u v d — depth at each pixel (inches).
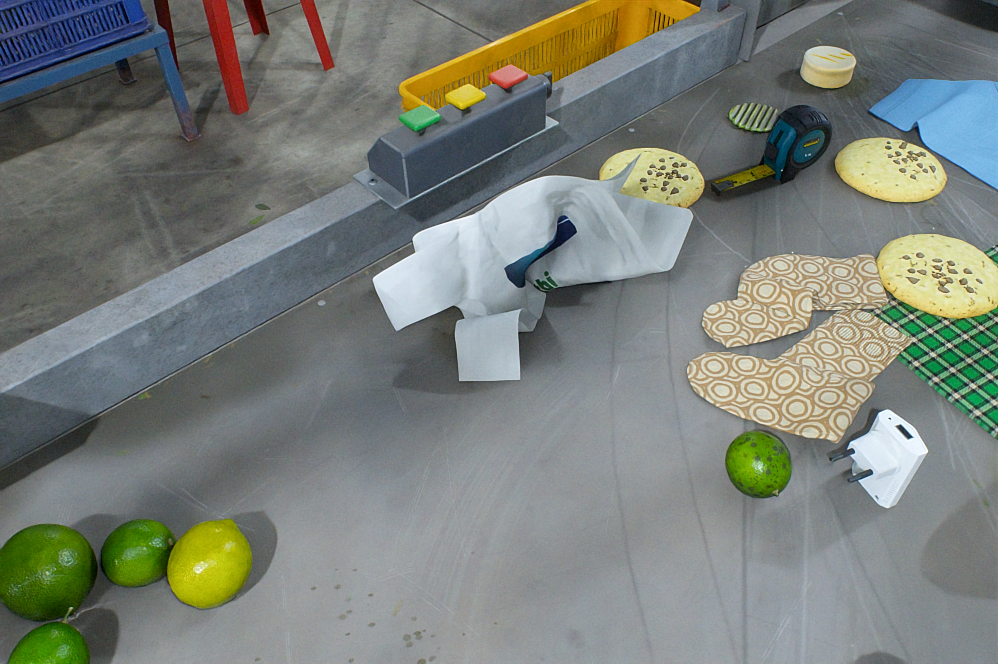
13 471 25.29
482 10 107.20
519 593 22.27
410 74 96.34
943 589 22.11
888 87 39.55
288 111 91.34
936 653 20.94
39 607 20.76
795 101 38.86
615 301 29.89
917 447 22.14
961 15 44.42
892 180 33.54
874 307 29.07
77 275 73.37
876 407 26.35
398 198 29.59
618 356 28.06
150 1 110.92
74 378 25.35
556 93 34.53
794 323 28.41
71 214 79.42
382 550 23.23
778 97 39.13
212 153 86.02
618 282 30.58
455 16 106.19
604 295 30.12
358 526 23.77
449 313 29.64
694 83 39.74
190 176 83.30
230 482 24.88
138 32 78.32
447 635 21.51
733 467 23.58
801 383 26.42
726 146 36.45
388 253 31.79
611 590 22.27
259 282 28.23
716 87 39.84
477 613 21.90
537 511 23.99
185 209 79.60
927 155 34.72
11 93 73.53
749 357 27.73
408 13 107.03
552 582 22.47
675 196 33.20
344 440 25.87
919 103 38.27
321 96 93.37
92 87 95.72
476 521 23.80
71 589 21.11
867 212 33.10
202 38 103.59
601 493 24.36
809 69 39.46
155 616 22.02
